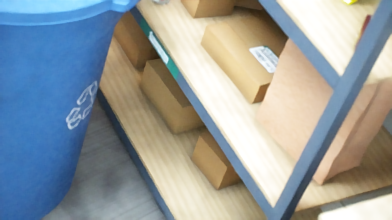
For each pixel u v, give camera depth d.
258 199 1.791
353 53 1.427
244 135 1.884
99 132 2.543
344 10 1.631
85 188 2.351
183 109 2.358
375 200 1.340
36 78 1.707
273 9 1.619
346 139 1.719
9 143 1.861
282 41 2.106
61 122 1.916
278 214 1.729
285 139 1.871
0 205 2.037
